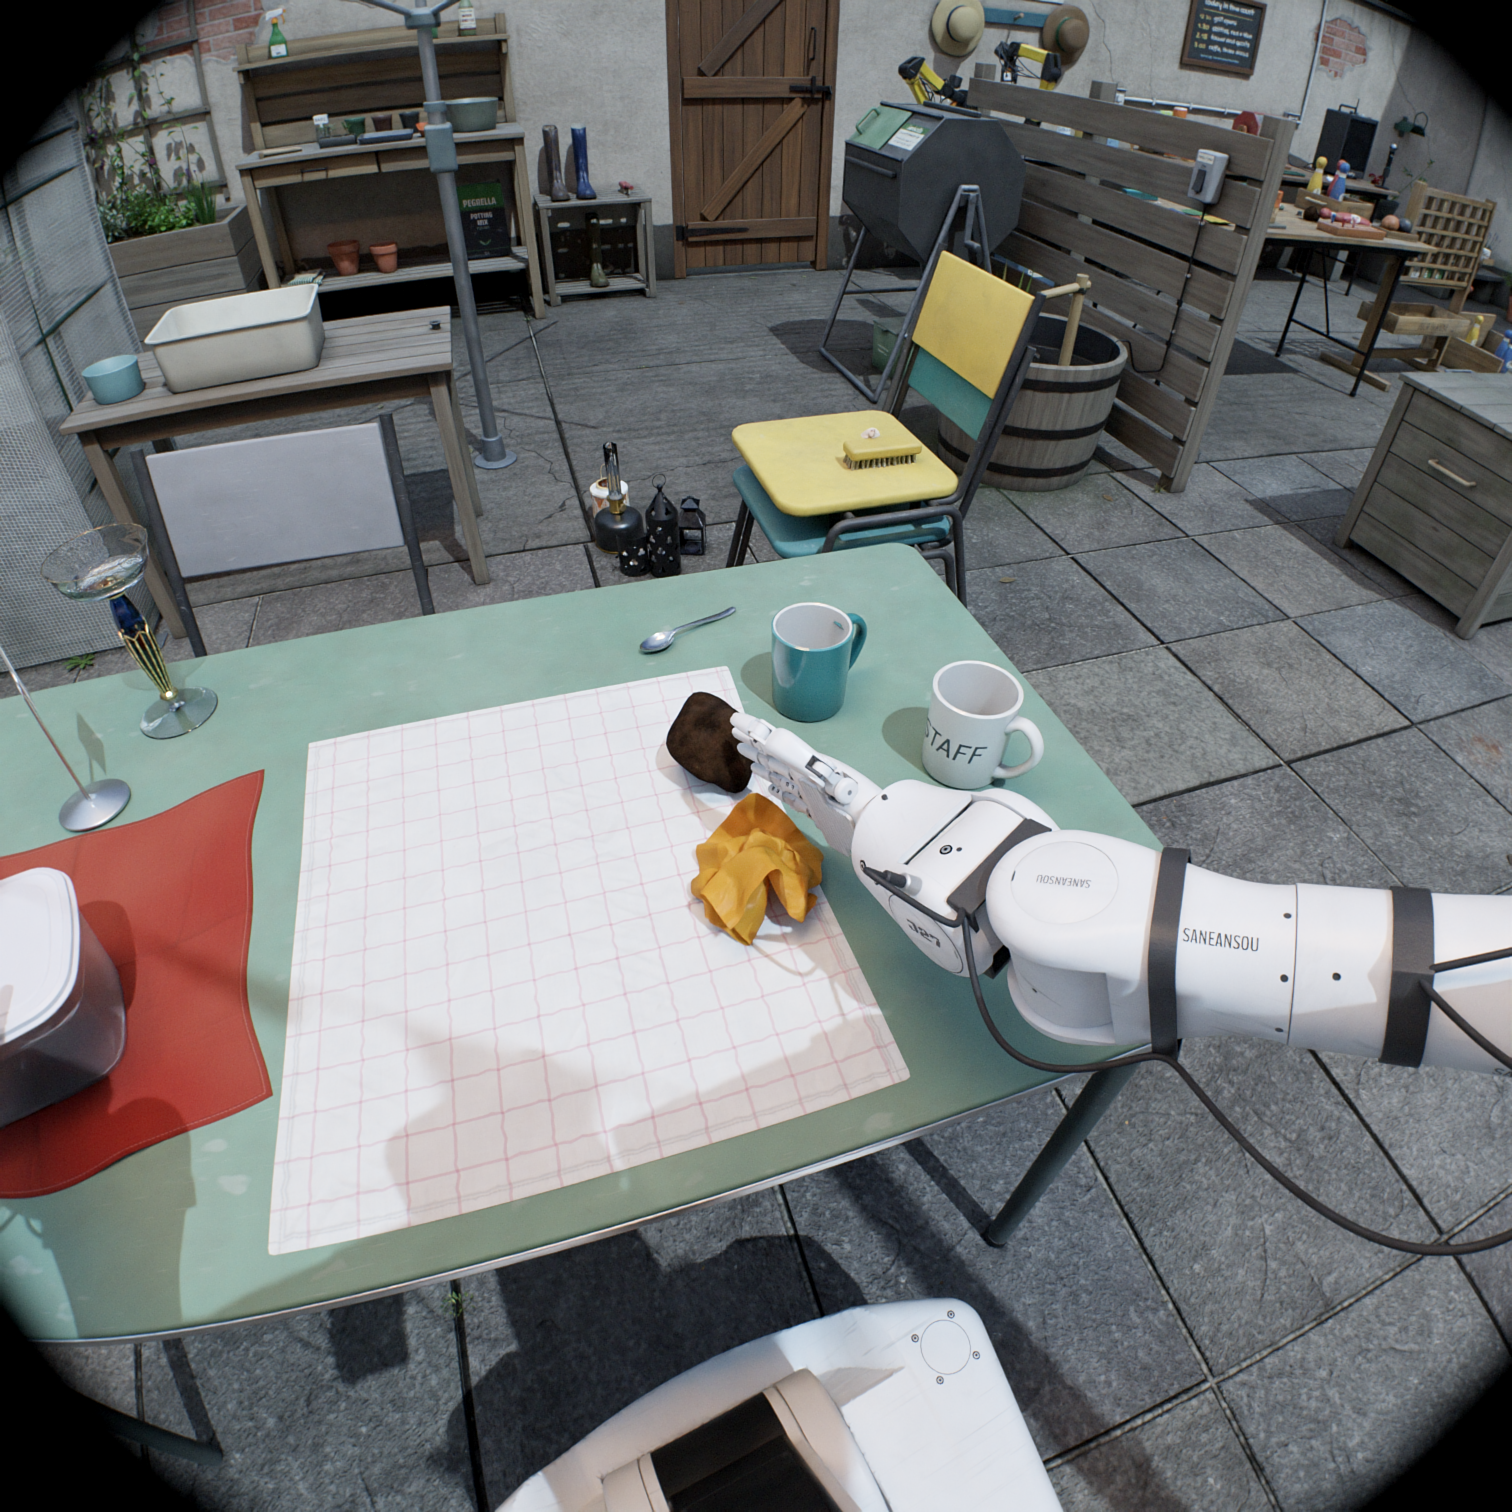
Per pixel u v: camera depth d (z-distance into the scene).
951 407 1.693
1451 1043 0.330
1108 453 3.075
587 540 2.511
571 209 4.291
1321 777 1.835
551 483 2.776
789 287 4.617
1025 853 0.447
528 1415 0.962
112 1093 0.528
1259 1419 0.952
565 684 0.865
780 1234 1.141
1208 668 2.120
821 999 0.608
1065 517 2.689
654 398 3.338
